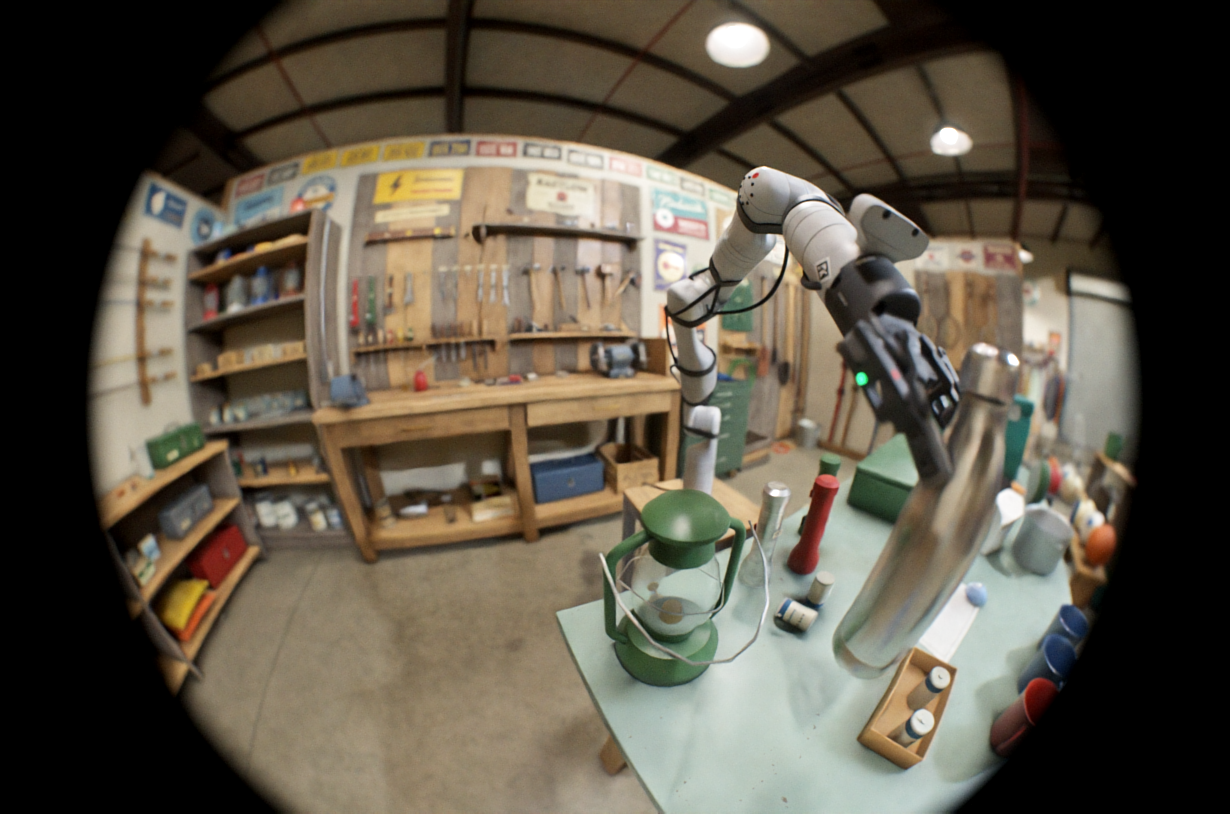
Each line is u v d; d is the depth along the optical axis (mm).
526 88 2476
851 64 1155
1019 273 865
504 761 472
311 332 1073
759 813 91
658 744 197
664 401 1839
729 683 269
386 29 803
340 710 426
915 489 129
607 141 3954
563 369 2107
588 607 420
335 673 563
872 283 156
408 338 1621
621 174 1963
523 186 1691
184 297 490
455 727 553
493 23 1243
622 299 2179
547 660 910
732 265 397
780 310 2958
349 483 1171
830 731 159
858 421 2795
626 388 1688
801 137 3052
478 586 1276
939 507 103
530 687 779
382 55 1153
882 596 127
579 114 3164
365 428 1159
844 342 155
